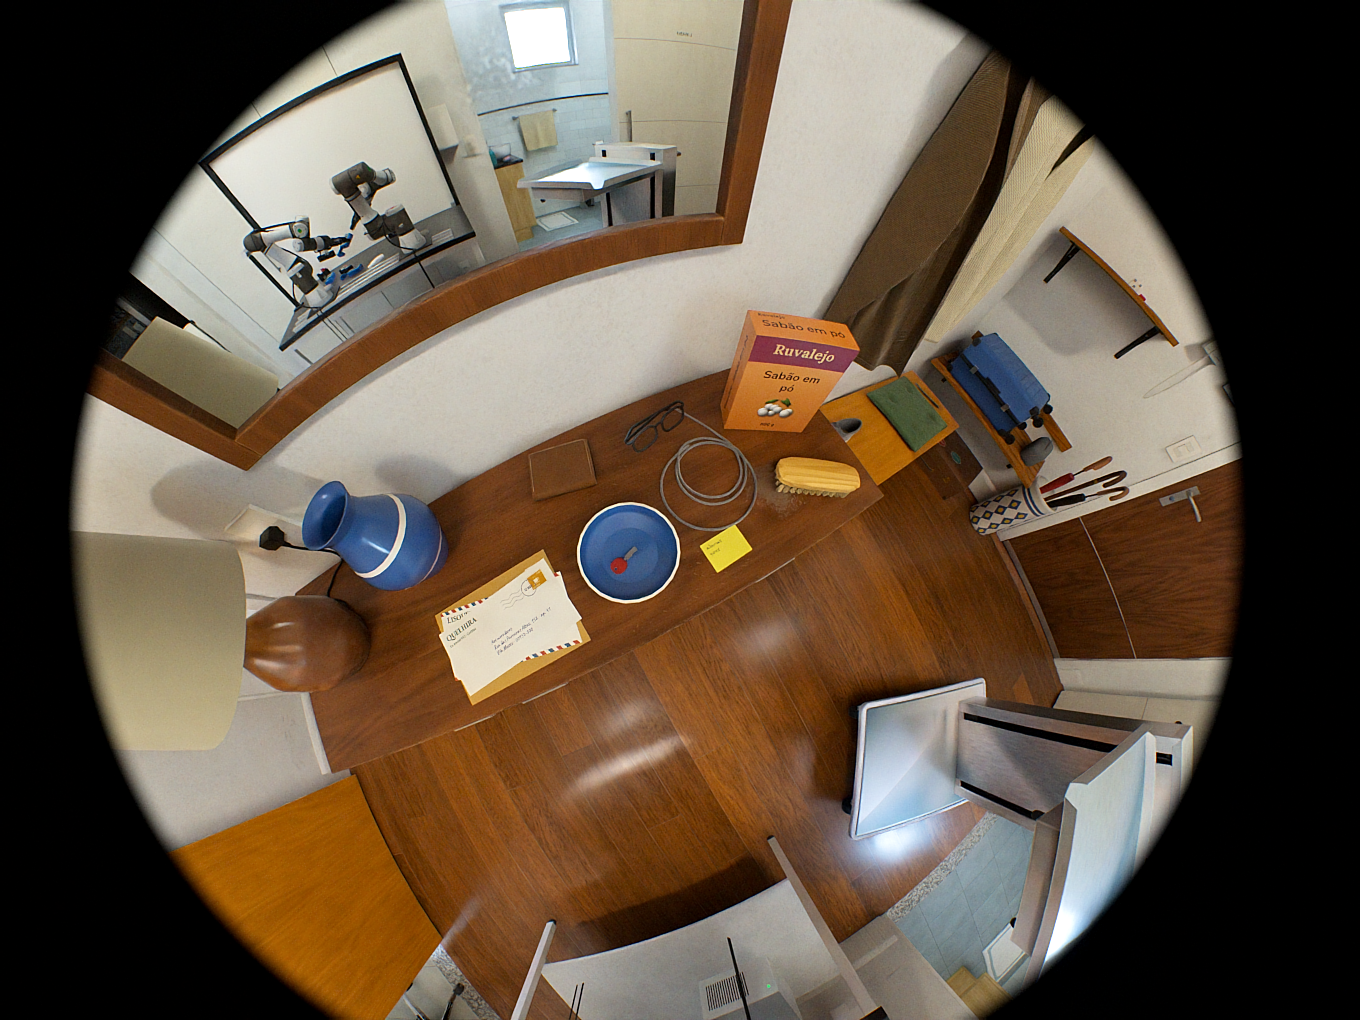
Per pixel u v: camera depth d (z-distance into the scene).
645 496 0.477
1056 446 0.848
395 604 0.413
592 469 0.472
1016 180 0.184
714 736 1.054
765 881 0.825
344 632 0.323
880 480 0.914
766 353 0.347
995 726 0.758
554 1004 0.541
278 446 0.220
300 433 0.232
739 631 1.188
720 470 0.493
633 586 0.424
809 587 1.244
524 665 0.393
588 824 0.922
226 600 0.148
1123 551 0.627
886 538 1.319
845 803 0.896
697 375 0.574
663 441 0.509
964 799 0.743
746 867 0.854
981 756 0.701
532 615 0.414
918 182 0.227
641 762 1.018
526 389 0.405
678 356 0.498
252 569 0.305
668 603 0.427
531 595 0.423
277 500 0.266
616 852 0.882
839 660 1.143
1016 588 1.227
